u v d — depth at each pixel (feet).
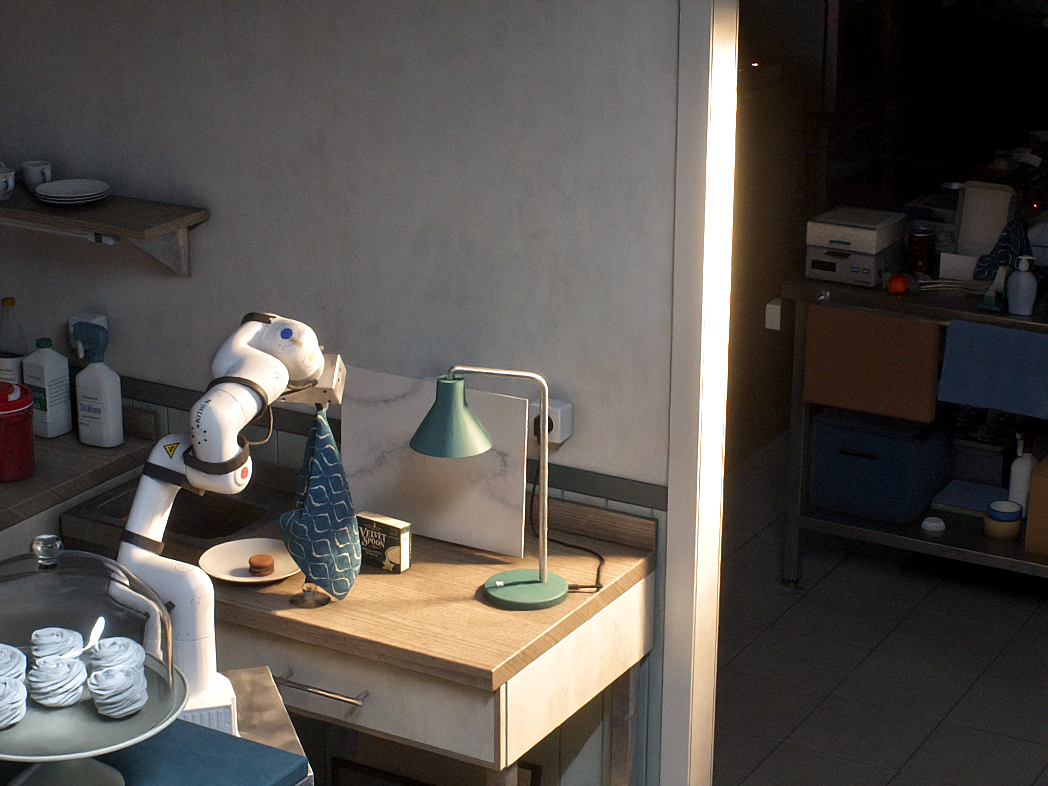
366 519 12.924
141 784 7.749
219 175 14.187
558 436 13.224
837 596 19.865
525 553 13.187
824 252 18.926
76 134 14.713
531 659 12.025
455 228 13.376
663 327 12.833
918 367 18.260
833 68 28.453
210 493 14.544
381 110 13.409
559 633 12.276
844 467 19.537
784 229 28.714
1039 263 19.367
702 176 12.389
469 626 12.182
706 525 13.191
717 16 12.157
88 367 14.795
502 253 13.255
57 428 15.094
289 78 13.691
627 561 13.077
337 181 13.725
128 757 7.941
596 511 13.352
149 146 14.418
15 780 7.663
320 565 12.306
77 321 14.962
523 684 11.990
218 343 14.587
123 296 14.901
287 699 12.586
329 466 12.198
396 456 13.301
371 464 13.410
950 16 33.686
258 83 13.824
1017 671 18.374
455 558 13.107
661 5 12.259
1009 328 17.807
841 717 17.569
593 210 12.852
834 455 19.554
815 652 18.734
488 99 13.002
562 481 13.465
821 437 19.570
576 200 12.891
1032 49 33.067
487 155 13.115
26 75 14.796
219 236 14.328
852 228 18.736
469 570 12.935
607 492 13.321
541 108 12.837
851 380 18.607
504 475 12.936
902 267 19.353
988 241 19.394
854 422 19.456
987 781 16.544
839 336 18.553
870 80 29.583
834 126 30.634
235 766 7.886
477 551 13.212
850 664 18.508
